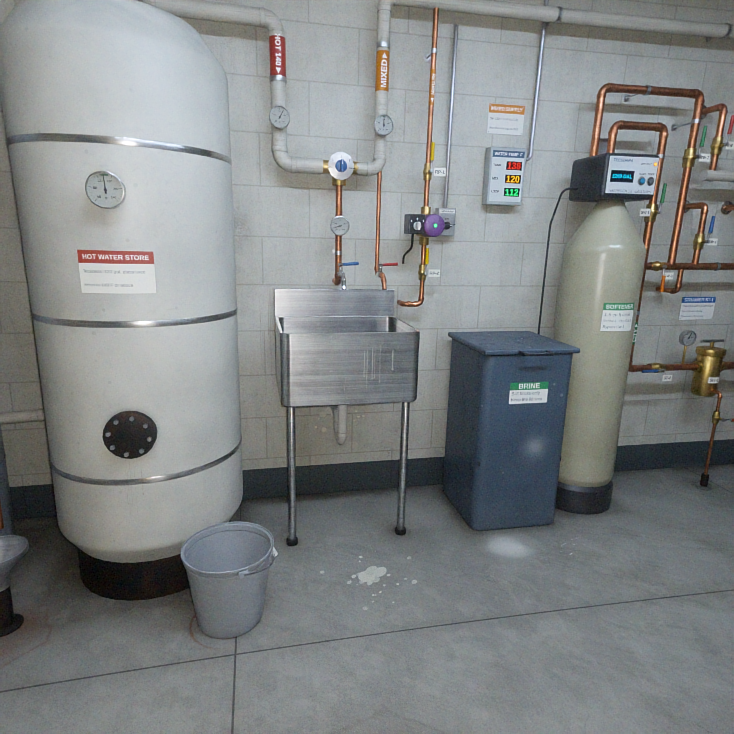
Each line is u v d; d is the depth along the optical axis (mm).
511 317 2610
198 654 1616
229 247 1798
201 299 1686
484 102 2339
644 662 1637
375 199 2337
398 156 2315
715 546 2269
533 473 2303
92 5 1420
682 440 3008
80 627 1719
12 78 1458
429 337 2544
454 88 2268
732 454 3105
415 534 2279
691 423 2993
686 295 2789
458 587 1945
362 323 2414
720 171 2496
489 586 1956
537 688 1528
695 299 2802
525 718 1434
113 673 1547
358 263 2231
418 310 2500
